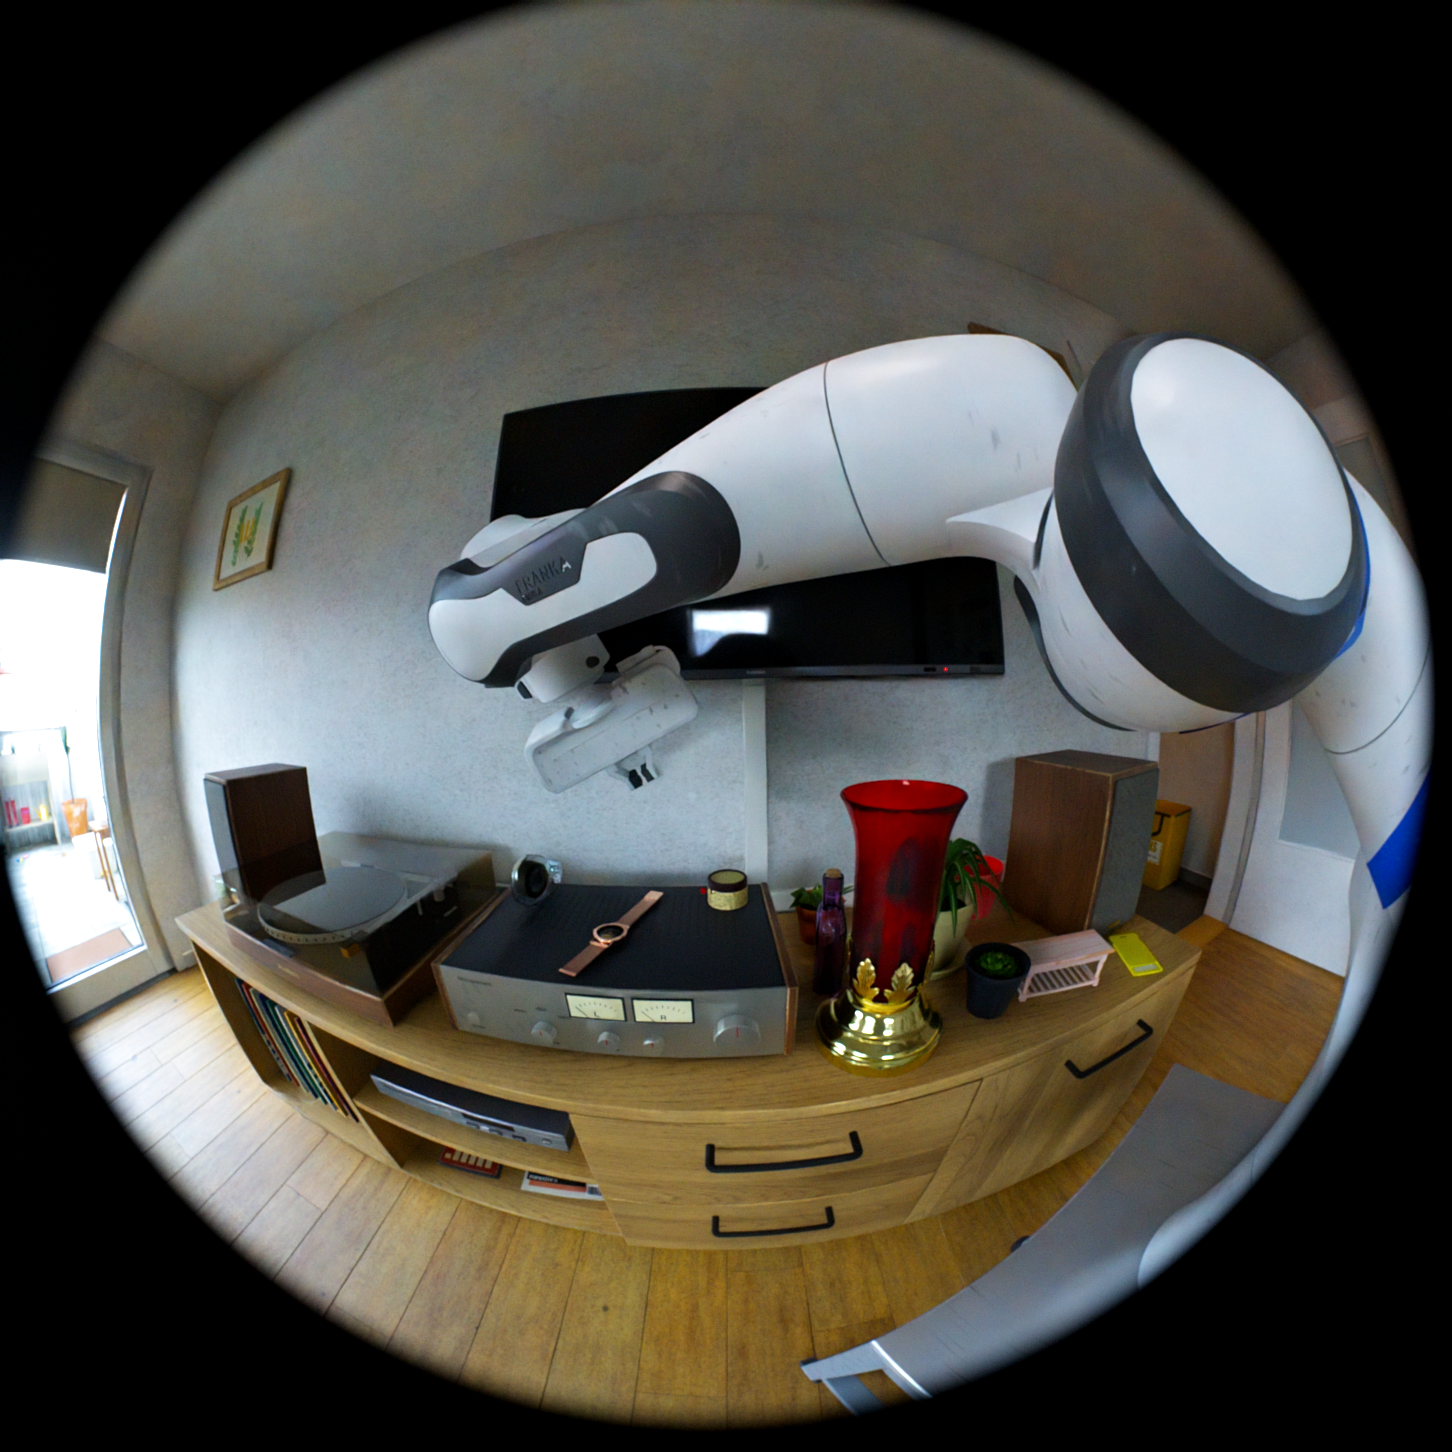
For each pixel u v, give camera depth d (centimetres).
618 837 78.4
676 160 53.4
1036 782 60.5
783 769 77.6
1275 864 57.7
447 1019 41.3
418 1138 44.9
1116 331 72.0
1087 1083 31.1
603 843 78.5
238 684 79.6
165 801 74.6
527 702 78.1
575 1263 30.8
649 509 17.2
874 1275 25.7
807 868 78.0
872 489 15.4
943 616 70.3
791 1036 38.4
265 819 55.6
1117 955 40.3
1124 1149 12.4
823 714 77.3
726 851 78.2
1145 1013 30.7
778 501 17.1
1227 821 90.9
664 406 70.1
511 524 34.5
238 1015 40.0
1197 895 107.5
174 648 80.2
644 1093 34.1
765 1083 35.5
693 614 71.0
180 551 79.1
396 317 76.1
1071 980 39.8
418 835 79.2
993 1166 31.6
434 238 62.0
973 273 73.2
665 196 66.8
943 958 50.3
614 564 19.2
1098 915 44.4
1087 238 43.9
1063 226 44.8
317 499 77.8
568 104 28.1
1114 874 44.5
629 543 18.4
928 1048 34.6
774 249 74.4
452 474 77.2
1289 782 57.8
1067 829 52.5
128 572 52.7
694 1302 23.9
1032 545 13.0
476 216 59.6
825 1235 32.3
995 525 13.8
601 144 44.6
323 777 79.4
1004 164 32.4
